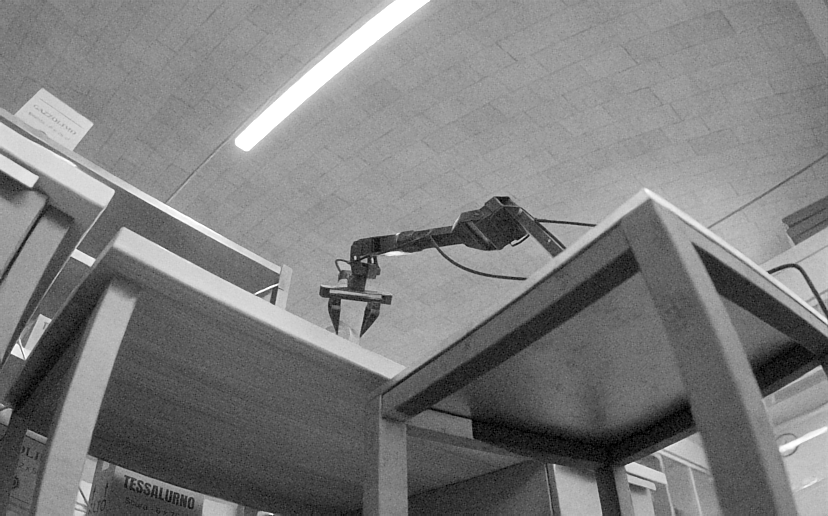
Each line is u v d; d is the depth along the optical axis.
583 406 0.798
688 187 5.210
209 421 0.943
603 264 0.510
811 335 0.625
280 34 4.384
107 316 0.595
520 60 4.313
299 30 4.336
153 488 1.212
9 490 0.782
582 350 0.679
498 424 0.829
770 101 3.906
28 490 0.936
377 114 5.089
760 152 4.479
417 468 1.115
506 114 4.882
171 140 5.445
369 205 6.160
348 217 6.331
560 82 4.433
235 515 10.299
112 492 1.120
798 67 3.464
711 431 0.338
